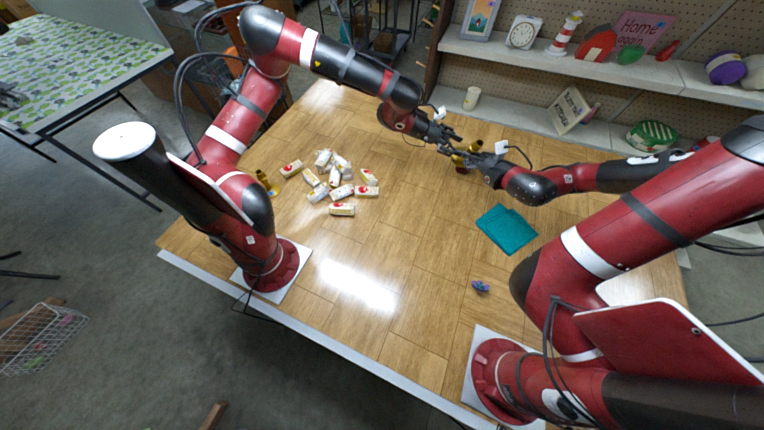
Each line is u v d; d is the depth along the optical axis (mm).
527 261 515
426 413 1339
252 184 621
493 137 1245
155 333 1561
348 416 1334
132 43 1746
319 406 1358
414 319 790
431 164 1149
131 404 1372
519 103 1457
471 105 1378
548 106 1417
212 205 506
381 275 868
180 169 401
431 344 752
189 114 2747
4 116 1313
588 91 1284
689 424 264
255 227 617
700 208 320
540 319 481
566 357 459
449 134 872
